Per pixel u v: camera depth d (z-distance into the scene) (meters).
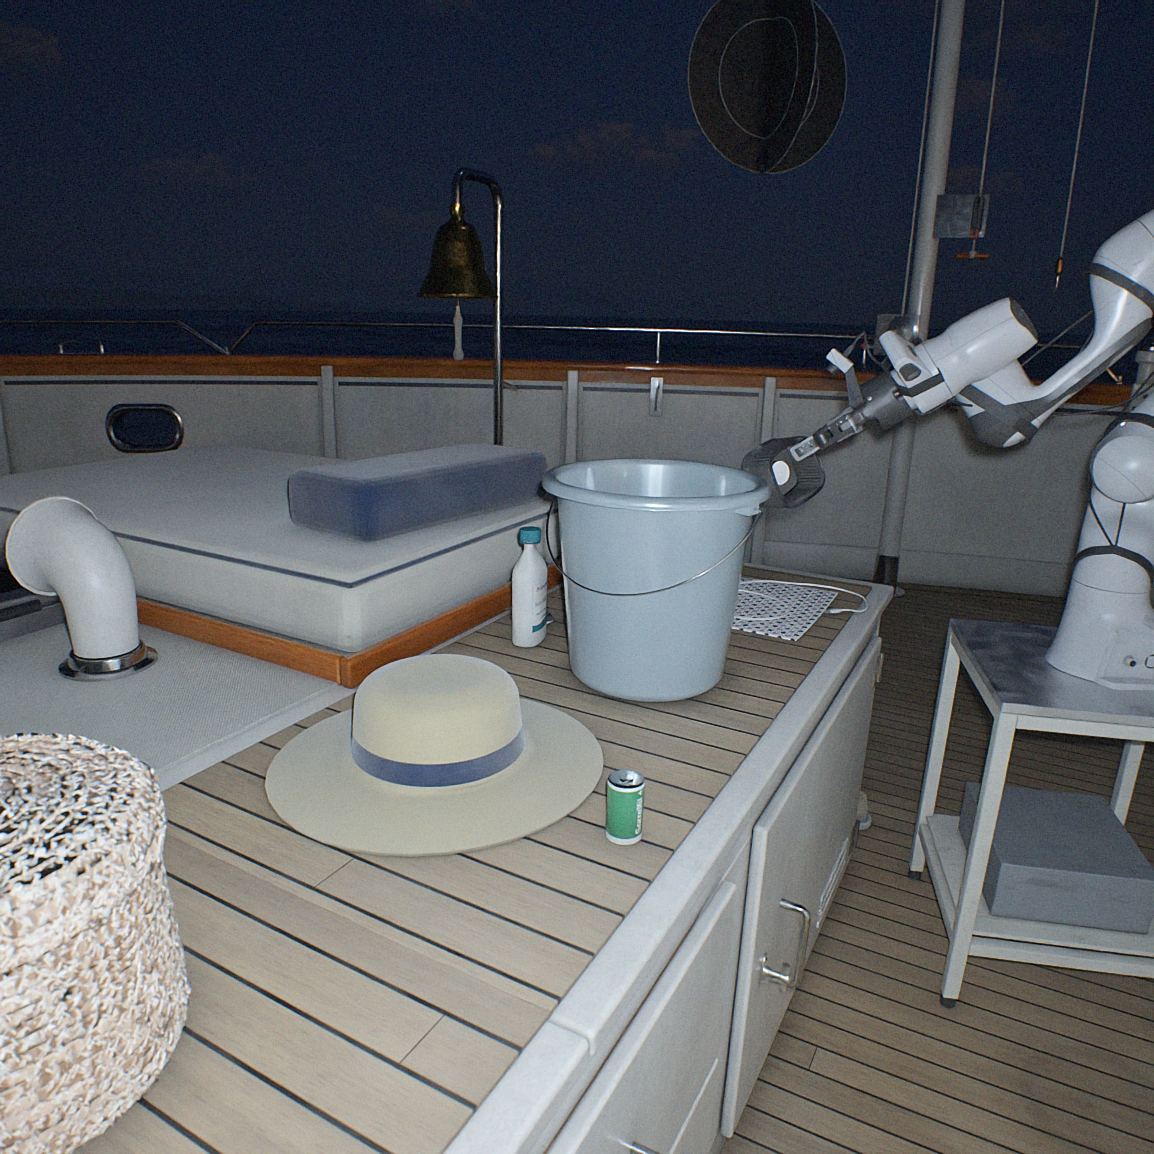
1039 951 1.313
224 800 0.834
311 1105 0.510
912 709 2.459
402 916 0.680
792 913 1.177
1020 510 3.479
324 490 1.308
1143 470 1.146
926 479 3.534
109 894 0.463
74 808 0.497
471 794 0.829
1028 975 1.441
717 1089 1.030
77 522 1.097
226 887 0.707
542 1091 0.532
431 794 0.824
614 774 0.786
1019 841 1.398
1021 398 1.170
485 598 1.347
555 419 3.647
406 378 3.598
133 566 1.371
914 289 3.171
